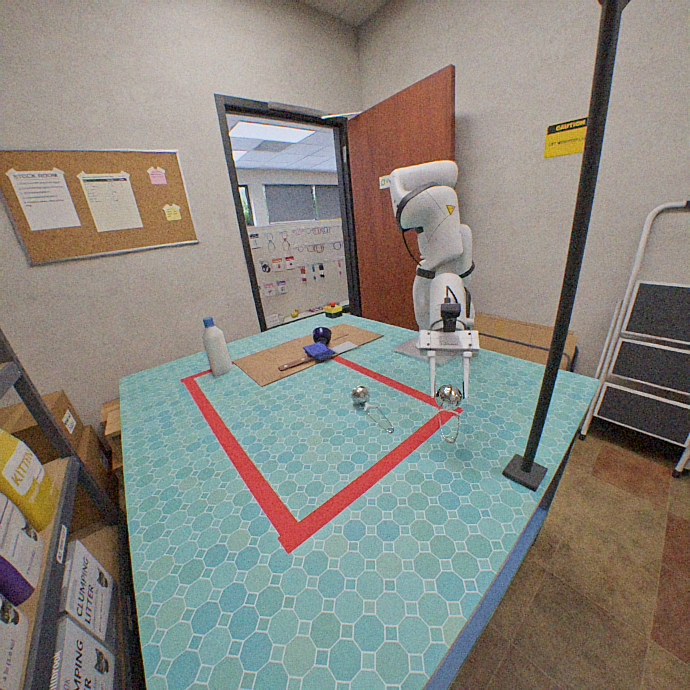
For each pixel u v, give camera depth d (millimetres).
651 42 931
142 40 1204
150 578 363
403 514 437
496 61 1347
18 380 826
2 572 490
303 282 3790
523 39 1227
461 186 1749
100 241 1334
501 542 376
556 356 375
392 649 281
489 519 411
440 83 1368
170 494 503
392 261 2092
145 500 491
